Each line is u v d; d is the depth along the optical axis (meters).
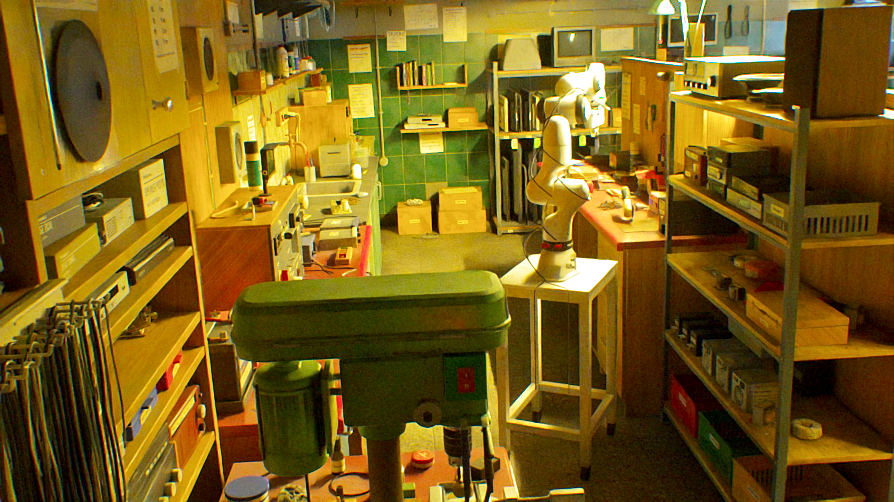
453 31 7.601
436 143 7.847
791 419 2.905
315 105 6.019
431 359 1.233
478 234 7.548
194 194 3.265
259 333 1.179
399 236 7.602
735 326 3.669
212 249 2.712
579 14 7.619
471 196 7.578
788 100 2.559
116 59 1.396
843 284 2.966
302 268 3.423
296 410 1.232
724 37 7.731
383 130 7.797
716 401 3.842
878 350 2.564
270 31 5.499
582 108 3.314
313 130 6.042
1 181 1.079
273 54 5.575
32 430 0.893
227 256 2.720
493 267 6.502
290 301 1.188
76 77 1.177
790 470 3.169
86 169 1.240
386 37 7.590
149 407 1.565
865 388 2.856
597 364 4.585
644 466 3.521
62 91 1.144
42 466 0.933
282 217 2.965
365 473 1.975
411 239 7.475
